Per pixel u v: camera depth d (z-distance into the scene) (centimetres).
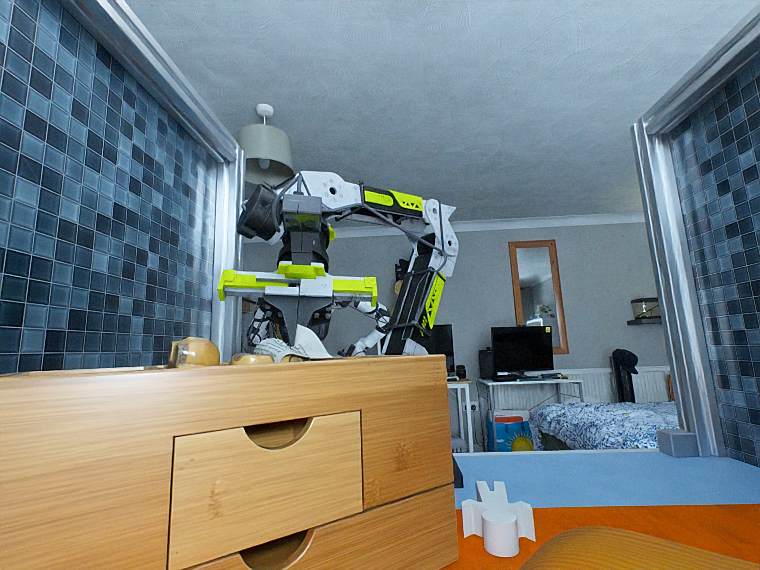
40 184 36.3
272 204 46.9
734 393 57.4
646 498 44.9
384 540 29.4
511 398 359.2
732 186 56.1
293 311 41.8
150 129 53.3
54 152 38.0
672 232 66.6
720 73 53.7
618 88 195.3
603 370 358.2
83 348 40.4
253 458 24.9
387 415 31.4
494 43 163.1
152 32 151.1
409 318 60.1
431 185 303.5
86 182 41.8
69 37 40.4
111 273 44.8
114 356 44.7
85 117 42.1
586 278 384.6
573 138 241.5
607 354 370.9
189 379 23.6
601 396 354.3
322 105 199.8
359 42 159.8
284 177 208.2
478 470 57.3
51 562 18.8
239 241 72.7
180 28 149.7
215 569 22.7
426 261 65.6
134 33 46.3
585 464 58.2
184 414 23.1
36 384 19.6
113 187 45.8
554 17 151.2
